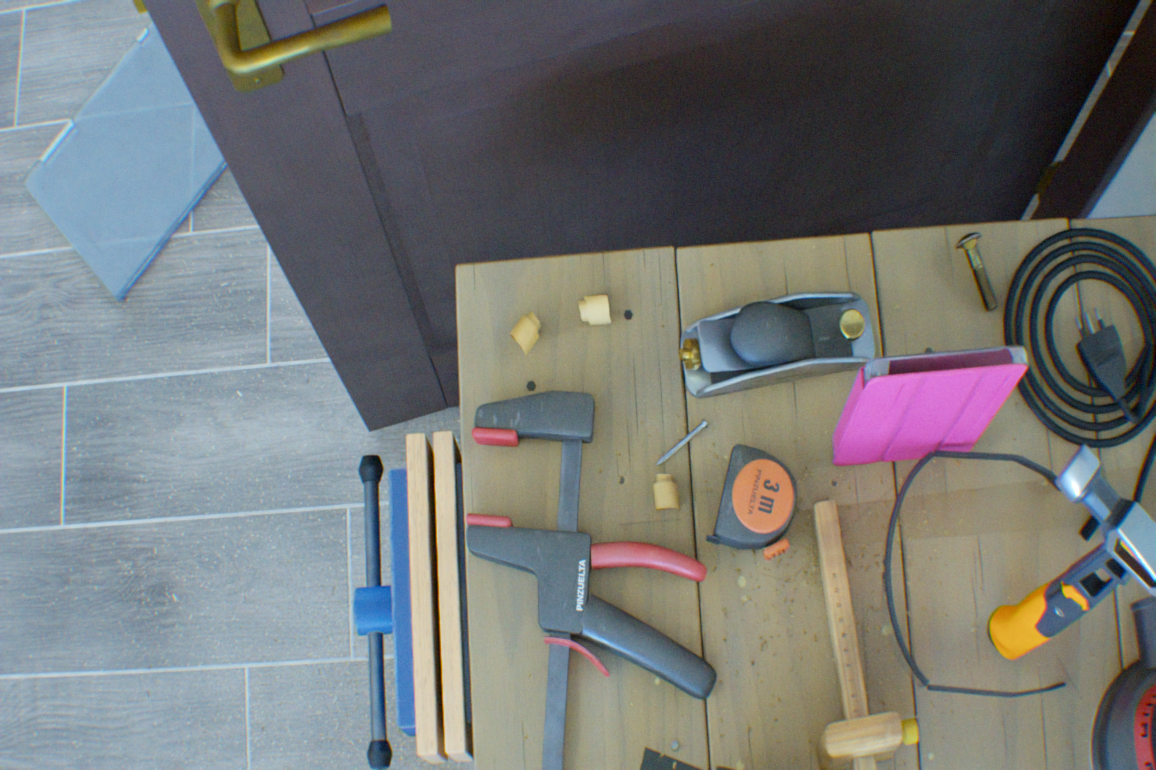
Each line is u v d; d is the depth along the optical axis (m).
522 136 1.389
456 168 1.409
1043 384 1.195
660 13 1.253
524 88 1.312
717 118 1.467
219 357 2.057
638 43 1.302
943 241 1.225
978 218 1.929
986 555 1.165
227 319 2.069
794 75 1.427
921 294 1.215
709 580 1.166
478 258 1.611
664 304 1.217
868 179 1.714
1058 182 1.798
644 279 1.222
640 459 1.189
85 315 2.076
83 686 1.956
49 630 1.974
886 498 1.177
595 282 1.223
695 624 1.159
